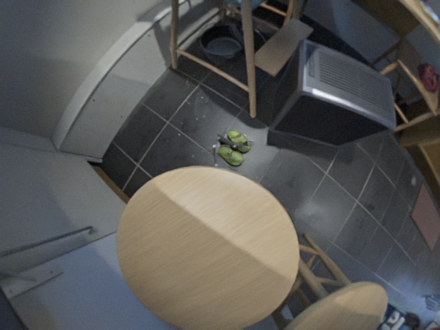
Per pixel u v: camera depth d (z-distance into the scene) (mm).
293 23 600
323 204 890
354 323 226
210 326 228
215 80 938
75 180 529
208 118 922
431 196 883
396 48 619
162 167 905
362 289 231
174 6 464
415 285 821
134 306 291
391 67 564
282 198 894
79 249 310
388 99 457
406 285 828
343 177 900
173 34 636
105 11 410
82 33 399
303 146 912
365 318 226
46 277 166
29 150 367
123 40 584
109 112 762
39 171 365
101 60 578
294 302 847
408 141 822
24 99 319
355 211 886
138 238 241
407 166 904
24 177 281
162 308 231
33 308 90
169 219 244
